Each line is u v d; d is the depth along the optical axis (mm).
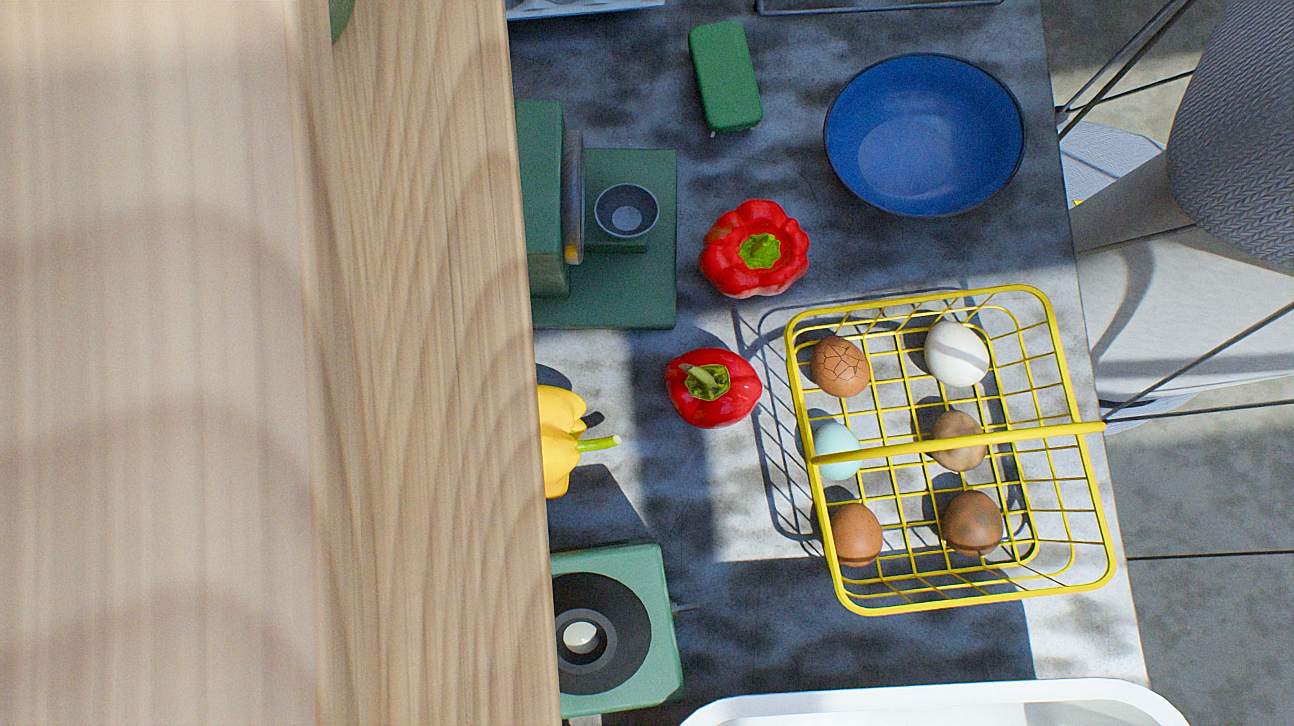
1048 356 908
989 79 883
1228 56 718
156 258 120
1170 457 1771
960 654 871
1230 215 731
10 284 119
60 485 116
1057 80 1867
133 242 120
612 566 758
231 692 113
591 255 897
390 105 478
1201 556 1753
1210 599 1738
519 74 944
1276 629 1732
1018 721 860
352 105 478
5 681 113
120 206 121
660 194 905
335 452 125
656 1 923
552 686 442
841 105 898
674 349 907
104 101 123
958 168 924
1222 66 720
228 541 115
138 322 119
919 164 929
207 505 116
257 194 121
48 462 116
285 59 124
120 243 120
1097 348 1305
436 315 464
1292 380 1791
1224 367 1225
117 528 115
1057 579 880
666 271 895
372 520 451
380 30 483
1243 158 683
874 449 710
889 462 890
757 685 867
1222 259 936
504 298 466
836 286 916
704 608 875
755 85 904
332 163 137
